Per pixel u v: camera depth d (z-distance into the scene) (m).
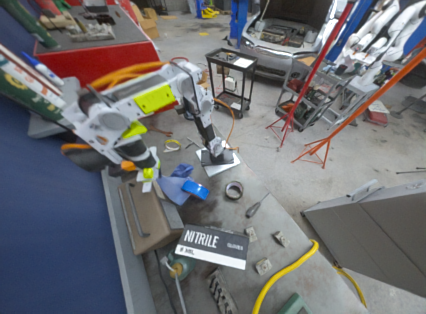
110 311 0.333
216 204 0.601
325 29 2.345
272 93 2.756
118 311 0.349
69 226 0.354
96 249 0.385
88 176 0.506
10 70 0.346
